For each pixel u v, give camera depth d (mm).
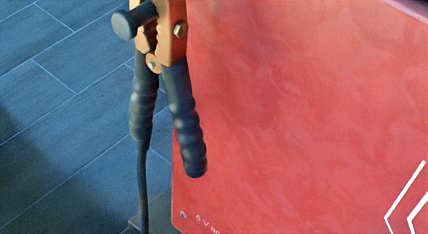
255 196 546
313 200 496
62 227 1470
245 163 531
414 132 392
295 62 430
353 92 409
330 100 427
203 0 460
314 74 424
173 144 593
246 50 457
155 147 1648
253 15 434
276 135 484
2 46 1864
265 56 447
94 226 1478
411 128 392
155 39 431
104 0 2035
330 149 452
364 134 422
